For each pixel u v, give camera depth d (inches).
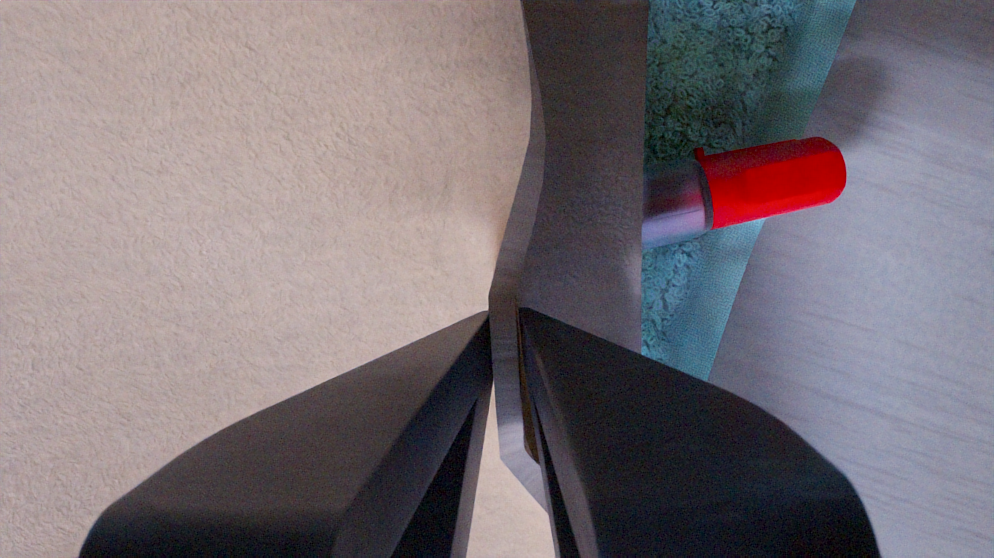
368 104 4.77
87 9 4.54
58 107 4.78
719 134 6.79
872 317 7.15
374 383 3.68
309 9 4.53
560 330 4.43
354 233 5.18
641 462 2.58
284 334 5.48
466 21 4.49
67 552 5.66
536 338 4.32
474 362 4.55
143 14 4.55
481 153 4.84
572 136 5.83
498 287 4.79
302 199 5.07
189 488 2.61
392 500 2.91
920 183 7.01
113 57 4.66
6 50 4.63
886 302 7.13
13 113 4.79
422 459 3.35
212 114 4.81
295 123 4.84
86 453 5.57
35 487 5.59
